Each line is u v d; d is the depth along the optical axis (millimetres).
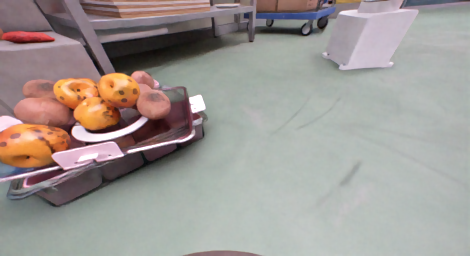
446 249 280
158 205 343
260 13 1755
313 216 315
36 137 287
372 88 709
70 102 392
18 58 563
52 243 305
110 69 811
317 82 785
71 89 394
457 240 290
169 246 287
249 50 1316
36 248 301
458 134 477
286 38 1593
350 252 274
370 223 306
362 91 693
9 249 304
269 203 336
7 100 579
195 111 443
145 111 384
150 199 354
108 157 326
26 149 280
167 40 1486
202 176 392
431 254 275
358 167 399
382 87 711
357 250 276
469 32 1254
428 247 281
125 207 344
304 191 354
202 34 1730
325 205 331
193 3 1029
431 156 421
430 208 327
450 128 496
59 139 309
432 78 747
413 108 581
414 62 904
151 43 1399
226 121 567
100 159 324
